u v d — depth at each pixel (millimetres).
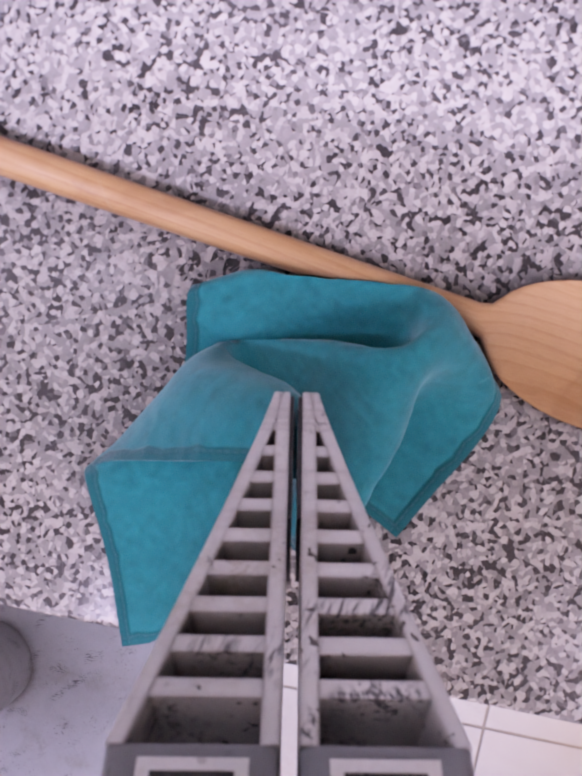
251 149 264
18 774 1201
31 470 277
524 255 264
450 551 273
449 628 276
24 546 279
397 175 263
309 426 180
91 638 1178
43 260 270
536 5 257
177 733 137
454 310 243
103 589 279
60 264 270
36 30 264
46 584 280
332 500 162
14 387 274
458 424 266
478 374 253
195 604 141
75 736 1192
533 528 271
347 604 142
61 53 264
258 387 213
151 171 266
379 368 236
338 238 266
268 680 129
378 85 261
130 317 271
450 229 264
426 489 270
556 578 273
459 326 241
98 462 248
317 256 252
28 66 265
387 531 274
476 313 253
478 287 265
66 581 280
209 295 260
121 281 270
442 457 269
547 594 273
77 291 271
